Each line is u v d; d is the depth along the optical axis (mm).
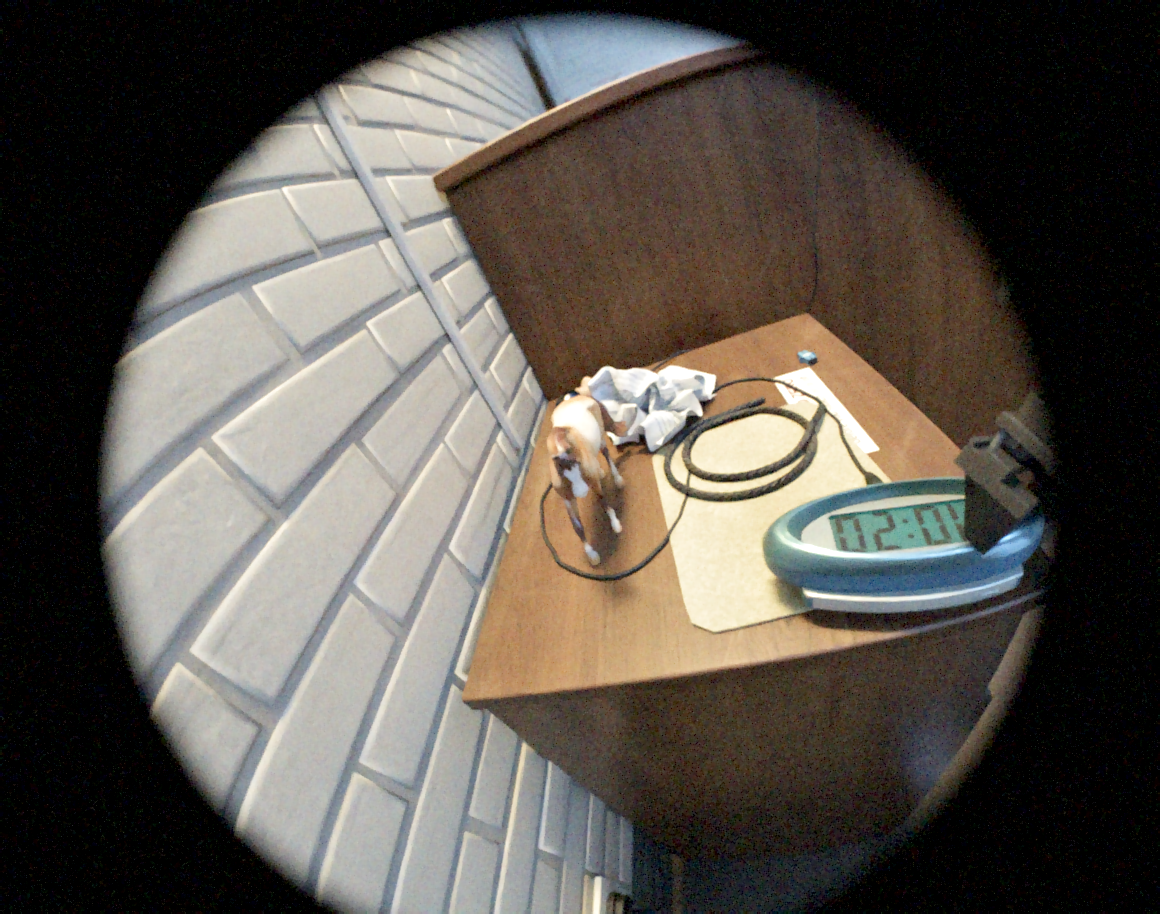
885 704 337
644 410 603
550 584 425
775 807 551
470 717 417
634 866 691
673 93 549
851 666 299
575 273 733
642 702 354
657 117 573
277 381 307
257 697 233
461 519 498
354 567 337
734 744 402
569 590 408
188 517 223
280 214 332
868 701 334
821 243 660
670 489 457
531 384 838
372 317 434
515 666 365
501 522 588
